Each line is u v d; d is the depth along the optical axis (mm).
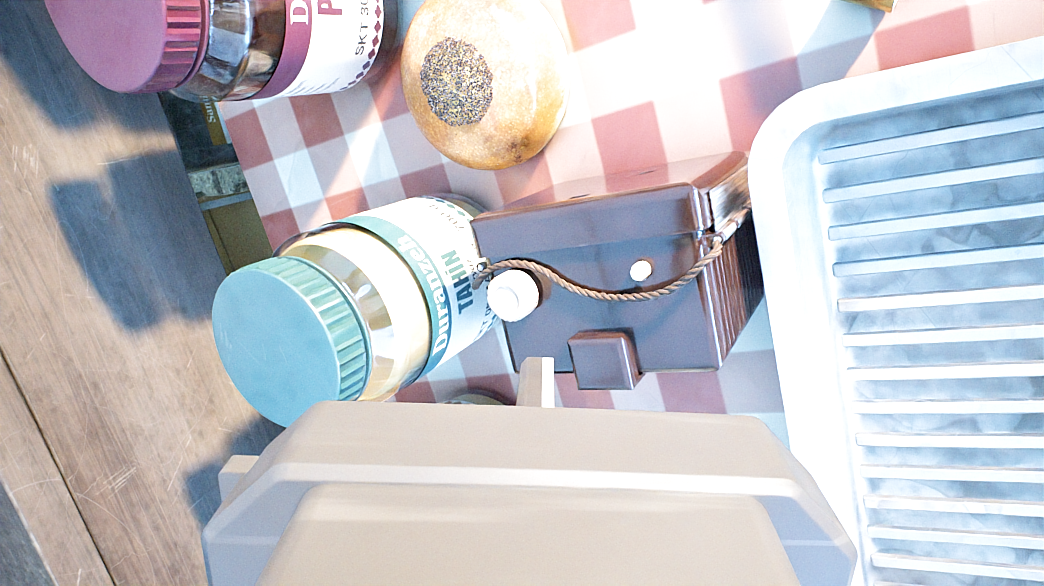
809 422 286
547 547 104
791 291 272
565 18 323
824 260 298
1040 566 304
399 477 116
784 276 271
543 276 277
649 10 305
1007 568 298
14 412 345
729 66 298
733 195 270
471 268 338
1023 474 282
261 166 444
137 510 392
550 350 287
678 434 132
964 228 275
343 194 421
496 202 373
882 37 269
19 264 358
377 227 312
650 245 251
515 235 273
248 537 119
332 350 268
